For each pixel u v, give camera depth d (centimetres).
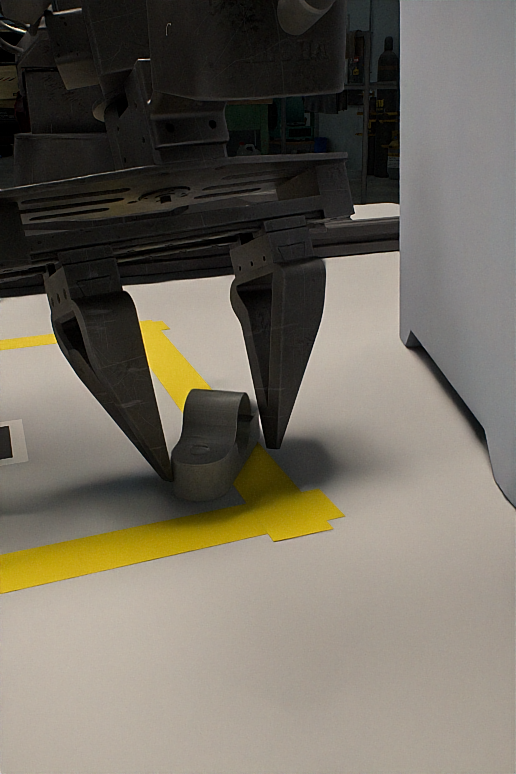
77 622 22.5
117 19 25.8
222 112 26.6
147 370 27.4
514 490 27.9
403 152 43.3
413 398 38.7
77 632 22.1
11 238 25.5
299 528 27.1
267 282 33.4
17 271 27.9
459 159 32.1
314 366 43.6
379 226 73.9
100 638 21.8
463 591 23.5
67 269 26.1
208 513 28.3
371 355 45.3
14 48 69.1
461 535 26.5
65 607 23.2
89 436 35.1
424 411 37.0
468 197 31.1
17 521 28.0
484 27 27.8
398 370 42.7
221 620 22.5
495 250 28.1
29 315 55.4
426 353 45.4
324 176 30.9
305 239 30.3
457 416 36.4
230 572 24.7
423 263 40.0
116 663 20.8
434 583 24.0
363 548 25.9
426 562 25.0
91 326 25.7
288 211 30.1
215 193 32.7
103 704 19.4
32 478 31.2
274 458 32.5
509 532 26.7
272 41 19.6
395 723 18.6
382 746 18.0
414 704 19.2
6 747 18.2
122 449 33.7
